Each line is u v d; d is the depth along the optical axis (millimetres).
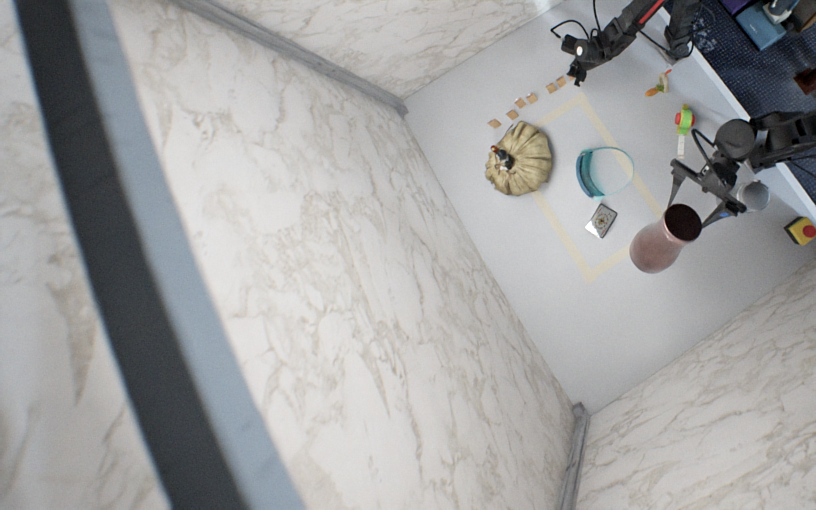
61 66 133
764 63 1987
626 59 1055
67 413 200
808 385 534
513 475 540
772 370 624
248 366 312
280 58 637
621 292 940
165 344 112
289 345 359
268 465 114
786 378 581
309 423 330
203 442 107
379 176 728
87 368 219
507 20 1016
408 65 929
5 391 184
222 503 103
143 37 399
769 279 940
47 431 189
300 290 410
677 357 909
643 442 654
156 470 105
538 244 964
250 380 306
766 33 1937
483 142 1016
